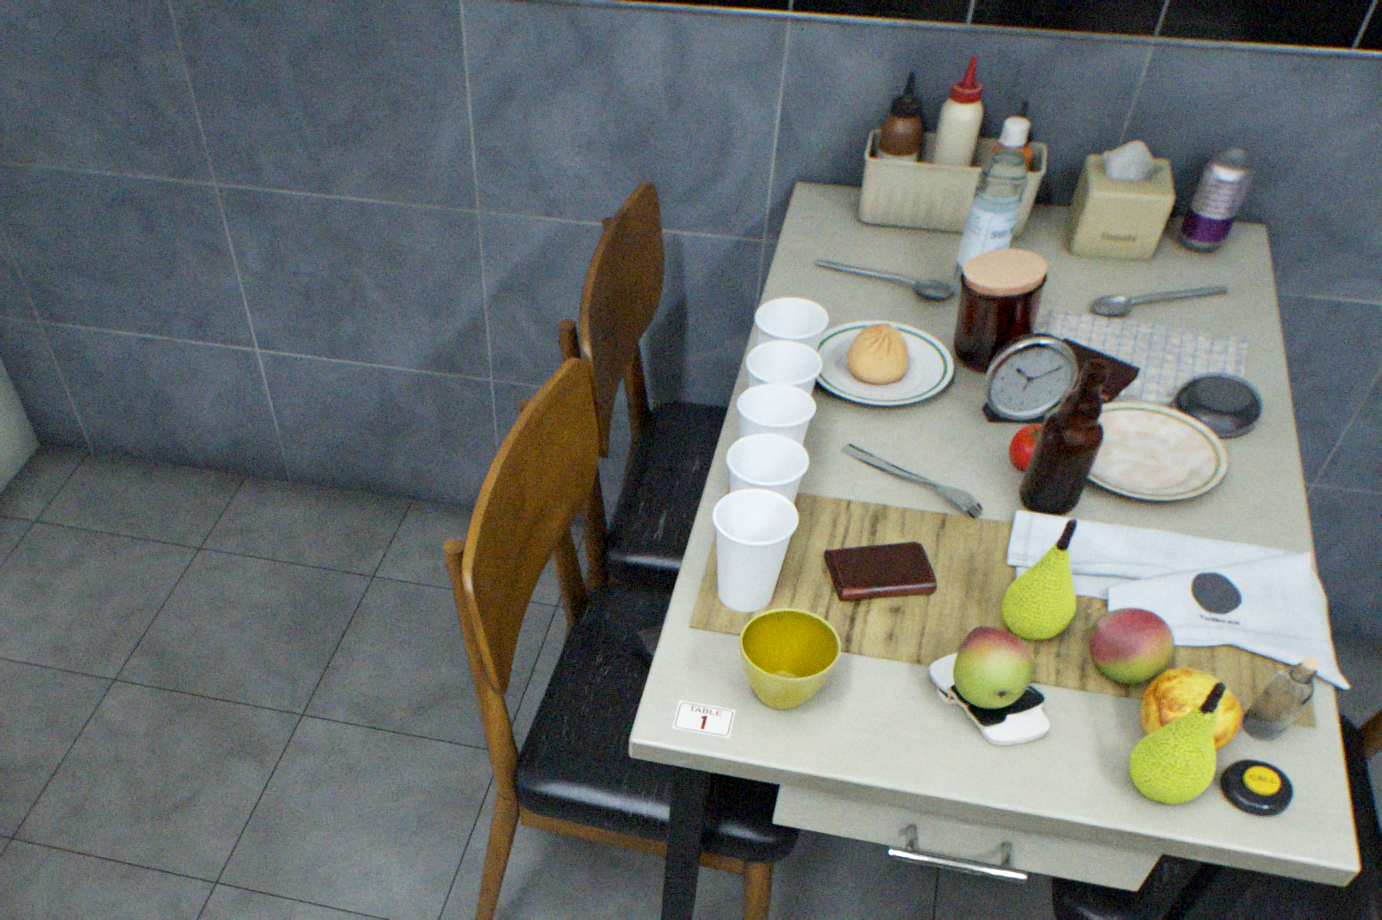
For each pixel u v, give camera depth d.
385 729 2.225
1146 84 1.653
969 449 1.467
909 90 1.660
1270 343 1.573
